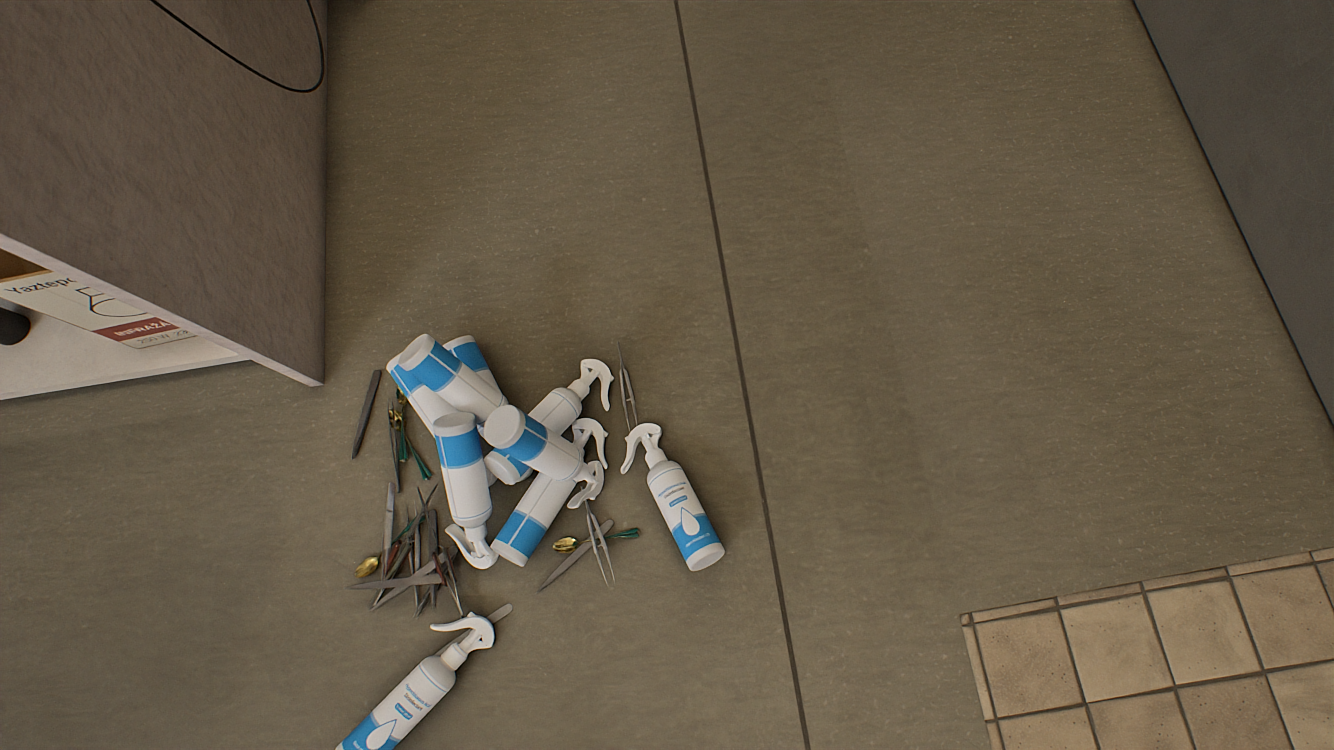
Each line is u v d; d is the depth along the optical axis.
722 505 0.871
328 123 1.052
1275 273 0.913
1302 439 0.877
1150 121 1.018
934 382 0.911
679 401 0.912
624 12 1.100
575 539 0.859
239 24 0.878
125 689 0.826
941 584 0.837
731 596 0.839
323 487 0.890
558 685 0.815
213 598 0.853
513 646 0.828
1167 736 0.783
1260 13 0.860
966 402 0.902
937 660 0.812
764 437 0.895
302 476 0.895
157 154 0.706
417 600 0.841
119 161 0.658
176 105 0.744
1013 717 0.795
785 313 0.944
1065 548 0.845
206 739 0.807
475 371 0.872
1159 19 1.027
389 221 1.000
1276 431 0.881
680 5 1.101
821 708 0.801
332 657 0.830
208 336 0.747
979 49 1.062
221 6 0.849
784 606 0.834
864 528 0.859
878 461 0.882
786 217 0.986
